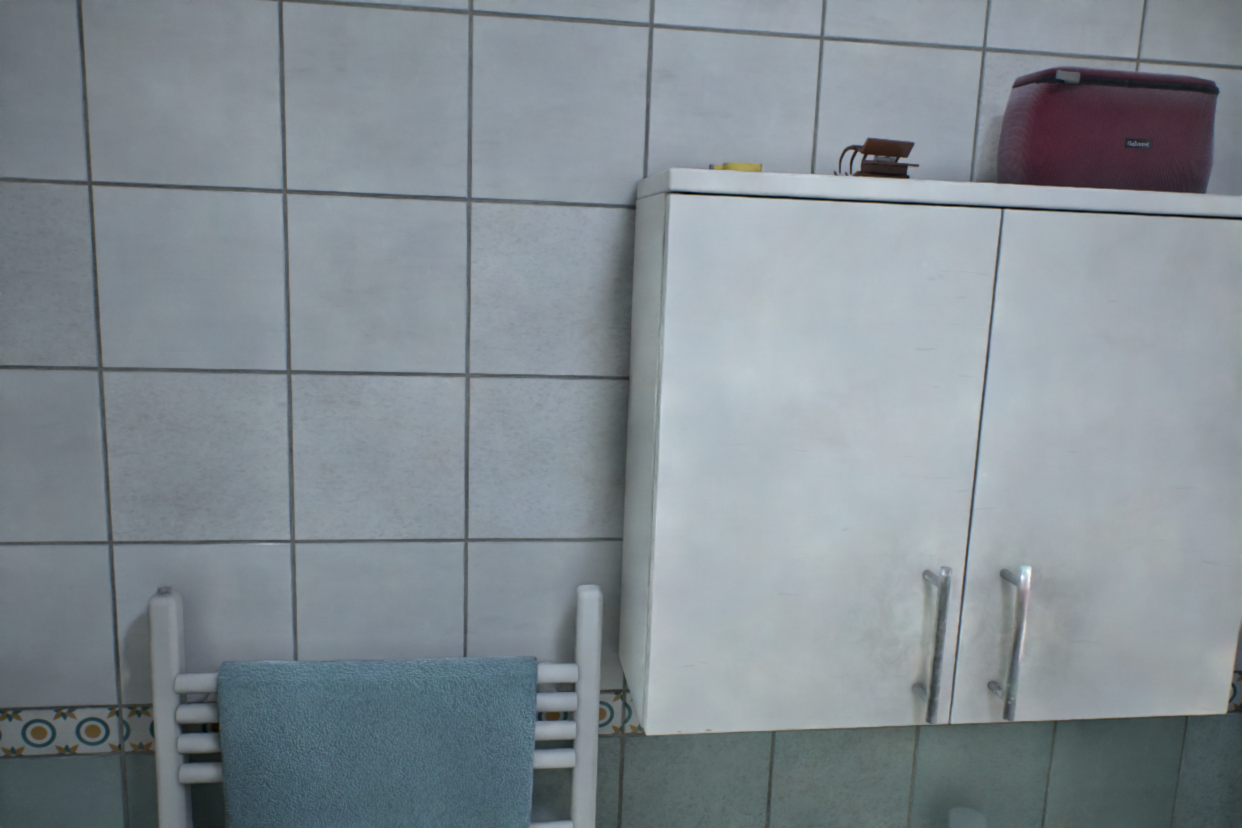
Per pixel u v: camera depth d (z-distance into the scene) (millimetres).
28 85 971
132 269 1016
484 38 1024
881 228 915
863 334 932
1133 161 992
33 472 1038
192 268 1024
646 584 972
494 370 1089
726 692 979
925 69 1097
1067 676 1033
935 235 924
